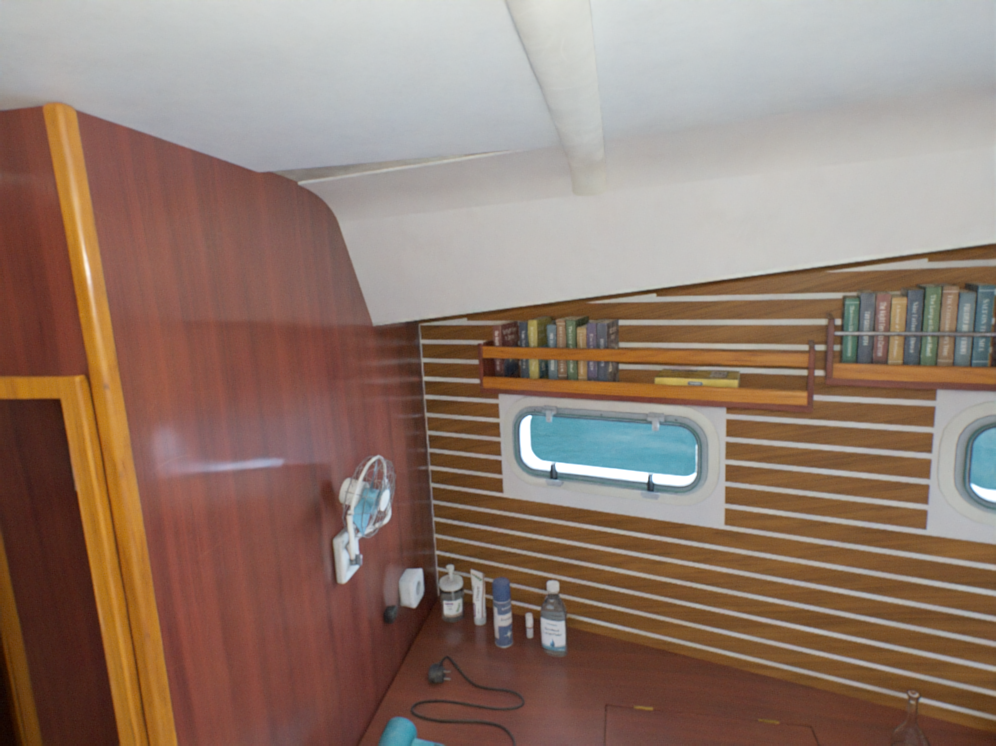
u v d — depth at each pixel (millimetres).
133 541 735
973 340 1125
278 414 1064
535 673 1563
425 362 1822
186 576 837
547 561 1749
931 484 1287
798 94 719
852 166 909
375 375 1486
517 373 1671
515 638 1712
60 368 721
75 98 644
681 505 1538
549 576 1760
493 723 1393
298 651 1120
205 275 883
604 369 1457
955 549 1285
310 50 541
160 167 801
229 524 929
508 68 602
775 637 1490
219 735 902
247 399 977
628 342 1526
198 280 868
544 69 555
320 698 1199
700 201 1017
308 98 668
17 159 681
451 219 1203
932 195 901
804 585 1440
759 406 1279
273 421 1049
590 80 597
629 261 1135
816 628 1442
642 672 1547
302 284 1151
